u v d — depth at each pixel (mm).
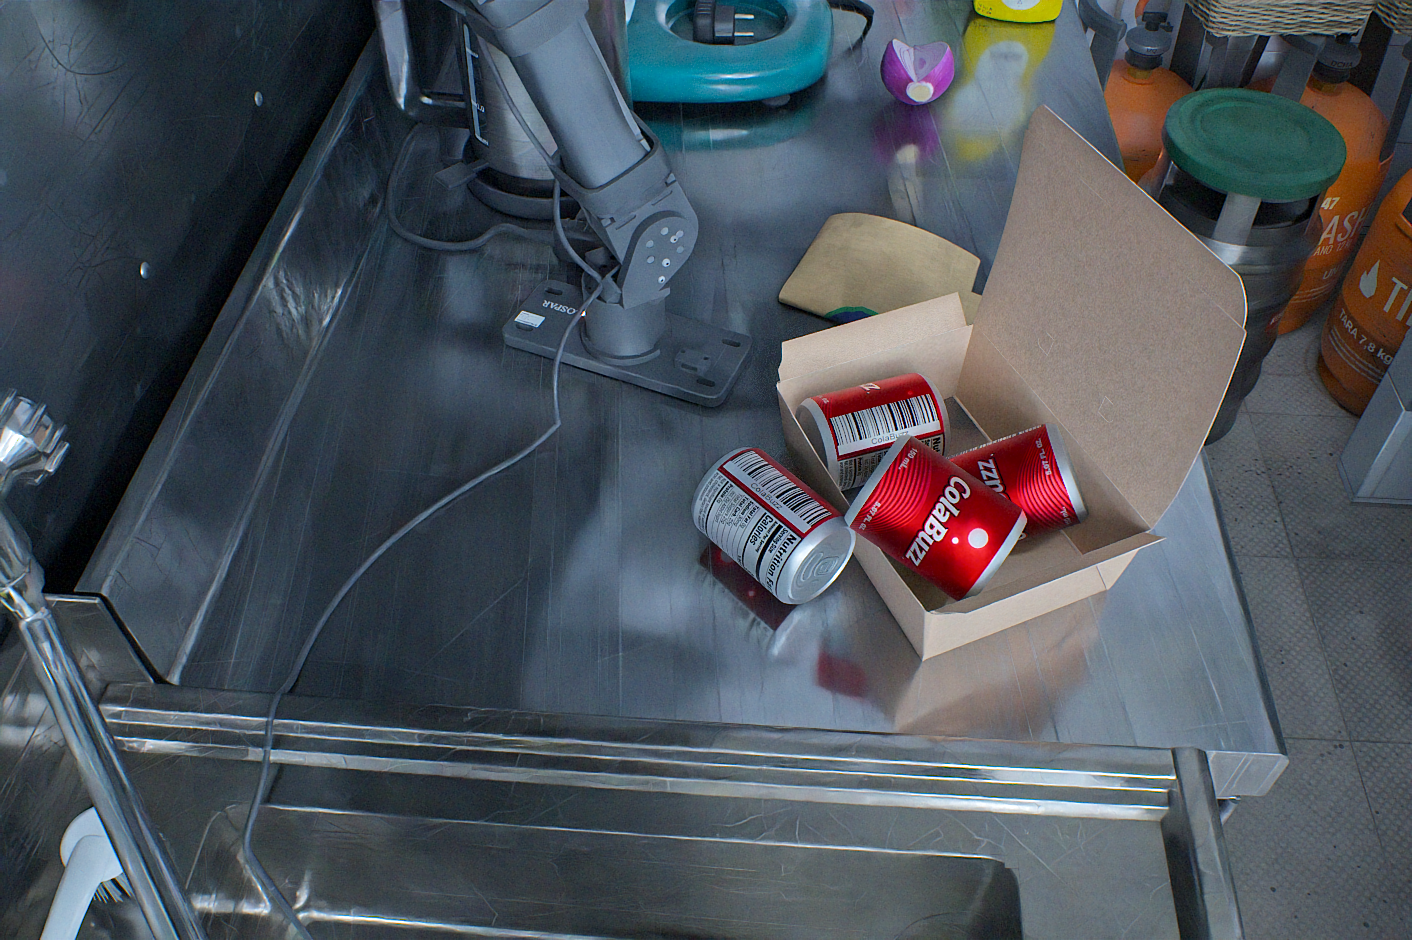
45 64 659
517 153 1010
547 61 703
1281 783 1600
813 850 667
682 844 673
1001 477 735
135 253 769
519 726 691
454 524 813
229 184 895
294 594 774
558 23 684
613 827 670
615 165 777
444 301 972
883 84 1197
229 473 801
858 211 1051
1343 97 1959
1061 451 727
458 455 856
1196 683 724
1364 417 1901
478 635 752
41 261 668
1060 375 777
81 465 720
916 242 929
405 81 1021
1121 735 701
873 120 1151
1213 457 2007
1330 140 1693
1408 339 1773
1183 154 1679
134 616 688
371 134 1040
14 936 625
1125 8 2116
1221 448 2021
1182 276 644
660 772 683
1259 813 1571
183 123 820
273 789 686
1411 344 1763
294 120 1008
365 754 691
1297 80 1868
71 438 708
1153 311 679
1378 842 1540
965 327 852
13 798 621
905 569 785
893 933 749
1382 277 1901
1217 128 1716
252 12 914
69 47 680
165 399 818
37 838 644
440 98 1038
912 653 741
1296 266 1749
